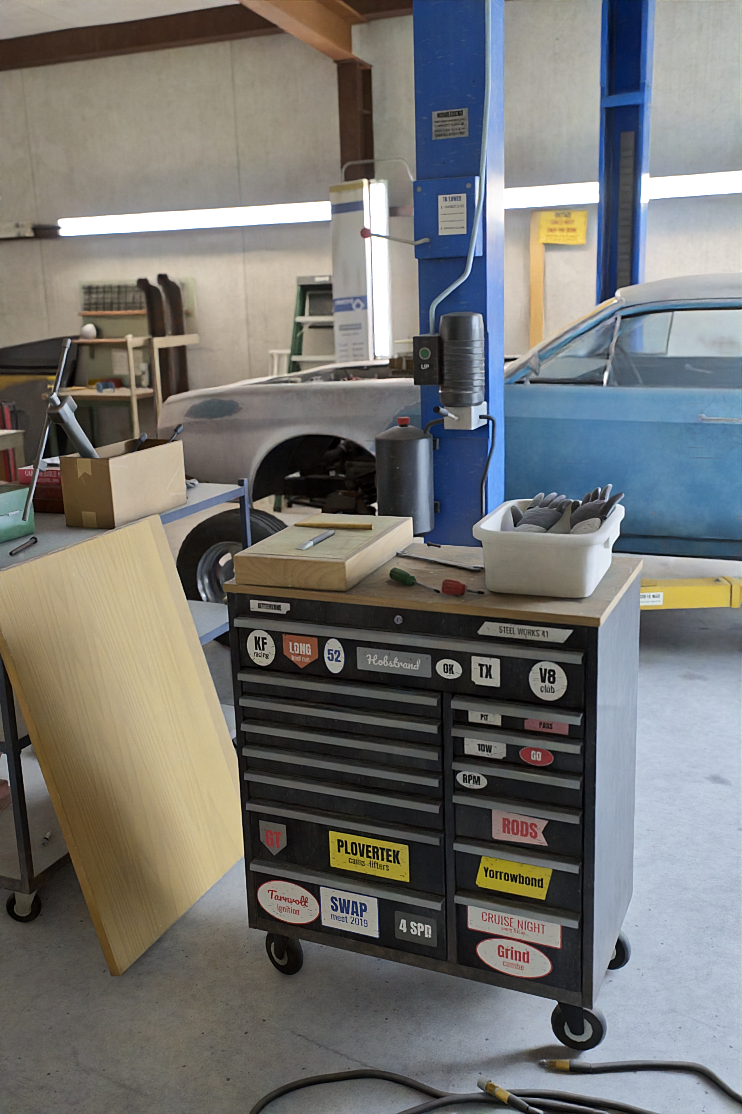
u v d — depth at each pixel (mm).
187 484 3761
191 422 5240
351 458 5876
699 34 6797
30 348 9435
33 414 9056
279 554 2375
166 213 8245
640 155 6316
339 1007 2591
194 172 8426
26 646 2672
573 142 7243
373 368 6474
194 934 2902
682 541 4478
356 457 5614
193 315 8667
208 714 3263
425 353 3728
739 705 4295
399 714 2327
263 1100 2286
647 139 6397
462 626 2213
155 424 8559
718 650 4923
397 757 2348
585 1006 2305
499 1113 2251
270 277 8380
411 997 2617
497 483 4075
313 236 8162
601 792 2233
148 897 2873
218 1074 2389
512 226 7545
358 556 2368
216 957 2800
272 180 8184
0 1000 2667
